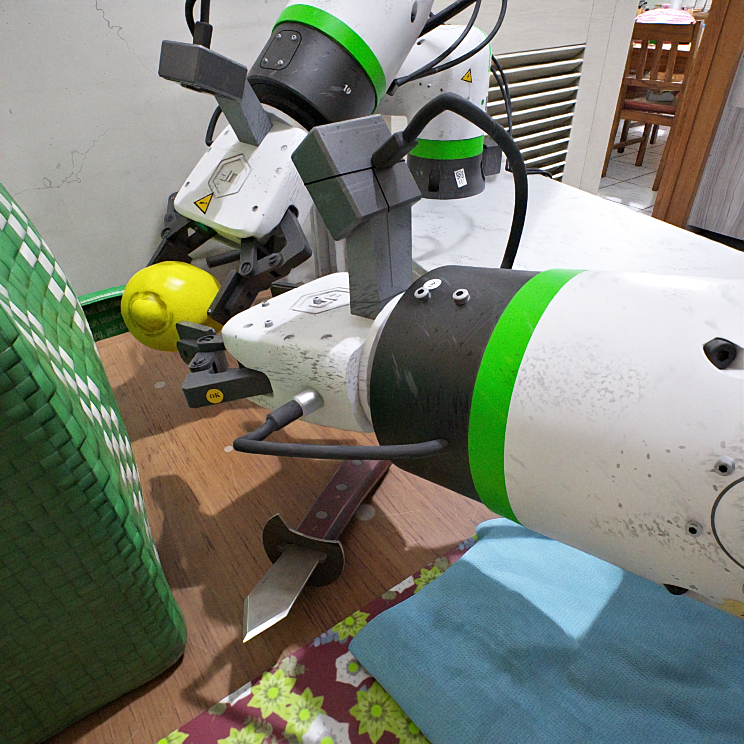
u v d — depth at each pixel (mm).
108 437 265
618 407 151
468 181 940
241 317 293
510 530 343
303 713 264
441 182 933
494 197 947
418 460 217
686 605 298
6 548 200
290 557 303
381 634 278
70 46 997
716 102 2350
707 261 712
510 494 184
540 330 174
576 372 161
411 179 241
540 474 170
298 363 251
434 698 252
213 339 312
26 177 1053
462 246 774
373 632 280
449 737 241
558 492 168
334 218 230
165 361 523
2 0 916
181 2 1062
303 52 406
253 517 365
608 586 311
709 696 258
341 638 294
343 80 417
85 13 987
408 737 255
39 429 185
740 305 149
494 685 259
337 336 249
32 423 183
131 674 264
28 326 233
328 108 415
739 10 2170
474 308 198
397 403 211
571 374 162
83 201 1128
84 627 236
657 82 3159
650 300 163
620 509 154
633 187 3466
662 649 277
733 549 136
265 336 266
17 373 175
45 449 189
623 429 150
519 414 172
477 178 952
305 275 1535
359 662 284
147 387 489
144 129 1130
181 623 280
